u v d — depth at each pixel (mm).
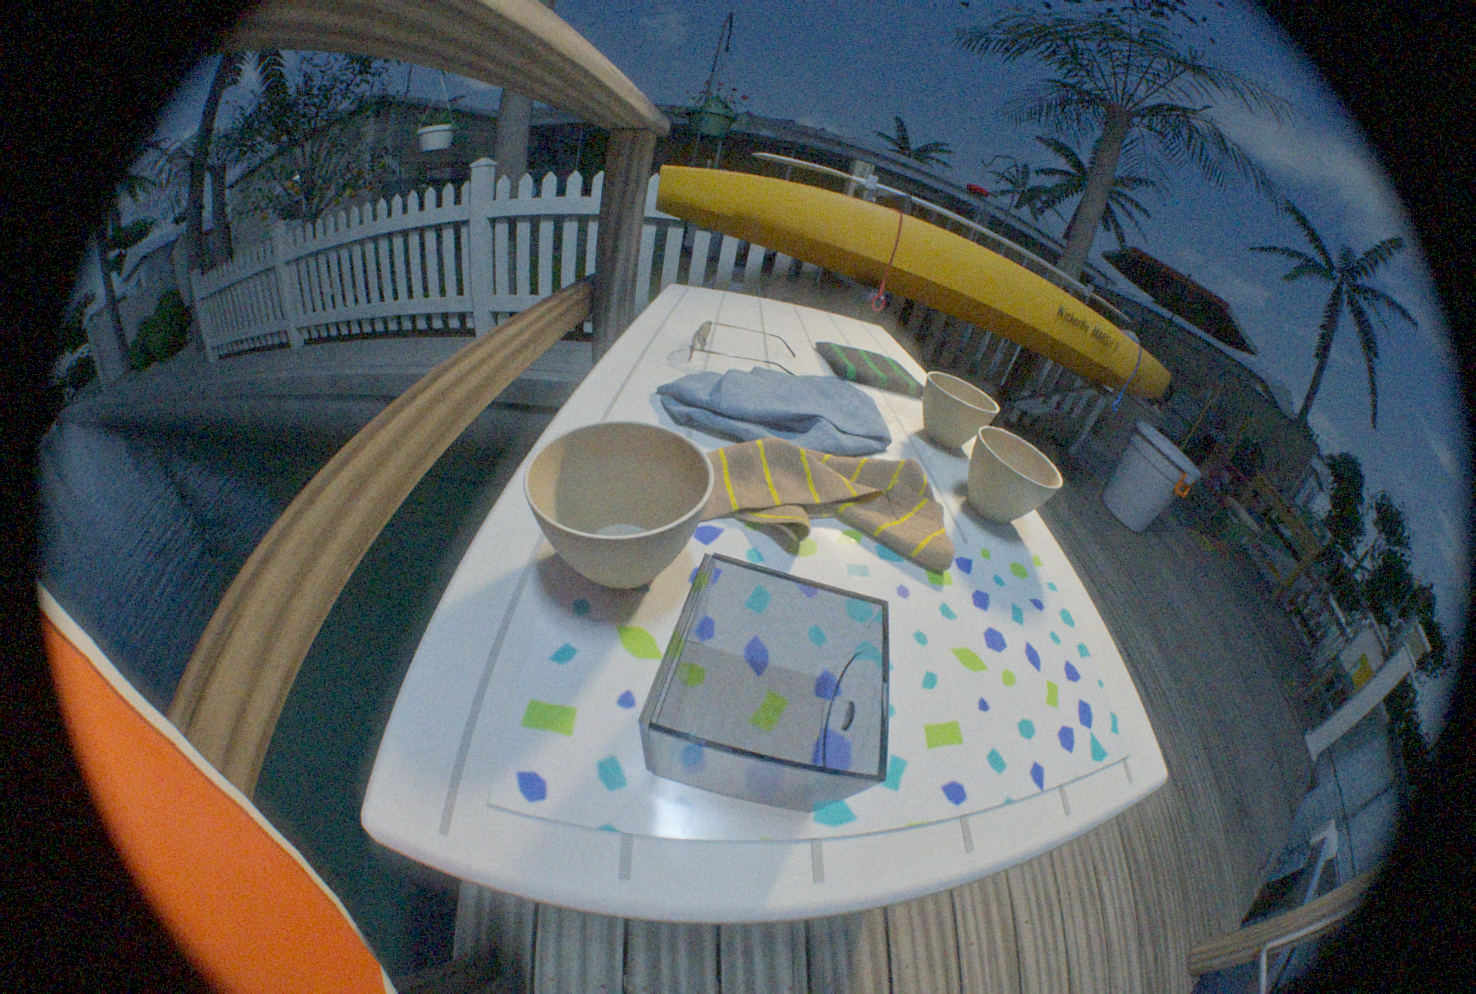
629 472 252
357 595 1140
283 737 619
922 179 4837
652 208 1459
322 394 1397
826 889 129
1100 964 276
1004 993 293
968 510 375
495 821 121
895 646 238
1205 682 939
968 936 409
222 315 1054
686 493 241
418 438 350
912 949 399
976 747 190
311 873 56
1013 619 273
